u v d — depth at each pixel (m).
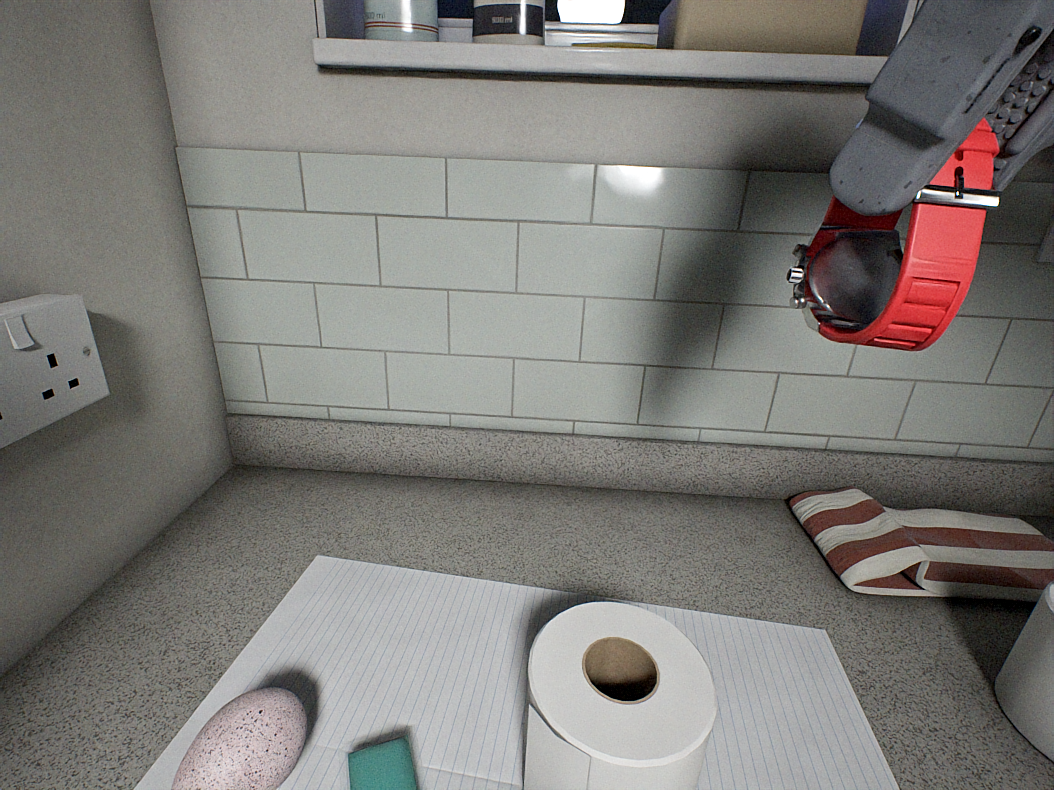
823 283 0.220
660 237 0.551
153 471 0.542
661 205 0.539
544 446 0.644
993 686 0.419
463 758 0.352
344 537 0.557
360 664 0.415
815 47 0.491
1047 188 0.513
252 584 0.490
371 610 0.466
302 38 0.506
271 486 0.639
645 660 0.319
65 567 0.446
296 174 0.547
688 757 0.266
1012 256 0.538
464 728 0.370
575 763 0.269
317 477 0.662
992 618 0.486
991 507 0.641
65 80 0.421
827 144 0.515
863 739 0.374
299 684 0.397
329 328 0.611
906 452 0.629
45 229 0.411
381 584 0.495
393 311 0.598
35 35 0.395
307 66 0.515
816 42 0.490
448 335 0.606
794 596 0.503
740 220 0.540
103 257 0.466
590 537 0.573
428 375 0.626
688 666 0.310
